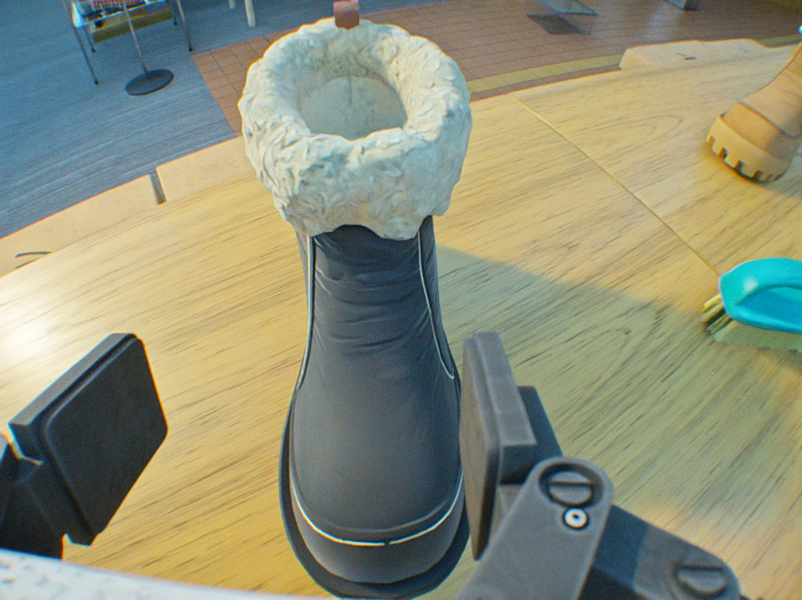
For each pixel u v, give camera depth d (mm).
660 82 562
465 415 96
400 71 212
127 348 95
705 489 246
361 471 174
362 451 178
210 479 244
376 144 158
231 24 2476
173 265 333
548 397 283
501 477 66
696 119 509
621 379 291
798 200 430
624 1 3234
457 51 2271
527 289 332
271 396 276
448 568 184
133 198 475
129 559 213
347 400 188
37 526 66
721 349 307
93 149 1714
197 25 2492
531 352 301
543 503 56
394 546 167
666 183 419
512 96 495
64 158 1684
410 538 168
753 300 284
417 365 195
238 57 2184
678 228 381
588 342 307
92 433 81
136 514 228
